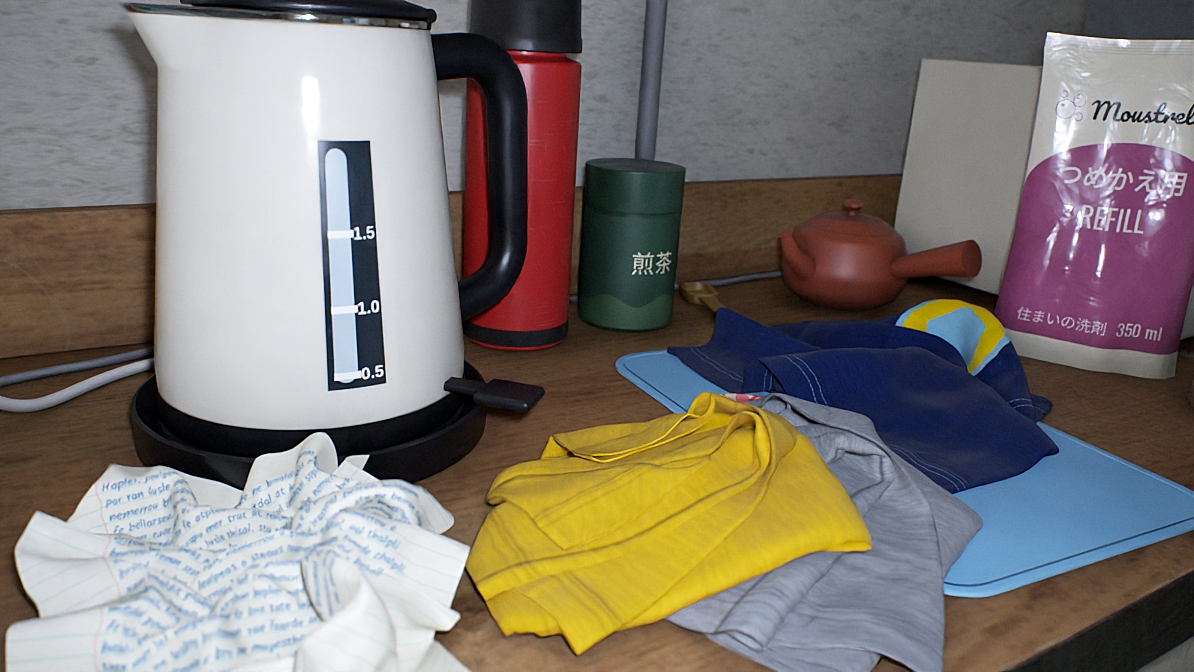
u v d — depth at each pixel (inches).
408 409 16.98
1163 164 24.16
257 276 15.33
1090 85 24.59
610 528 14.22
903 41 37.37
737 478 15.07
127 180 23.57
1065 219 25.35
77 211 21.58
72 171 22.83
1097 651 14.18
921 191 33.64
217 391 15.89
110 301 22.53
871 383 21.33
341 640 10.89
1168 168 24.12
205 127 14.98
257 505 15.00
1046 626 13.90
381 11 15.22
